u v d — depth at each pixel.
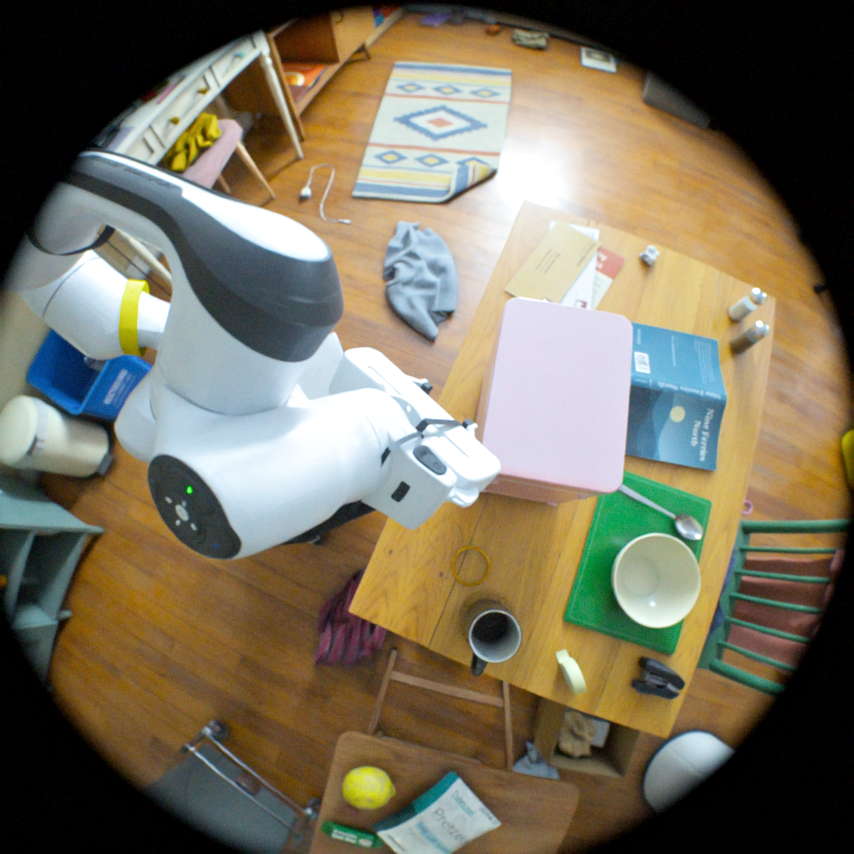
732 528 0.657
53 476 1.556
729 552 0.649
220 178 1.693
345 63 1.994
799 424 1.402
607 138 1.754
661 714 0.600
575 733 1.090
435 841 0.603
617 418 0.472
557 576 0.663
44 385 1.387
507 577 0.668
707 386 0.681
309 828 1.210
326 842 0.649
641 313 0.755
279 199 1.777
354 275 1.656
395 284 1.569
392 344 1.577
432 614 0.663
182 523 0.211
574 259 0.780
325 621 1.321
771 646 0.754
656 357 0.712
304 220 1.738
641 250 0.785
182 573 1.435
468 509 0.696
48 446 1.250
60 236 0.230
